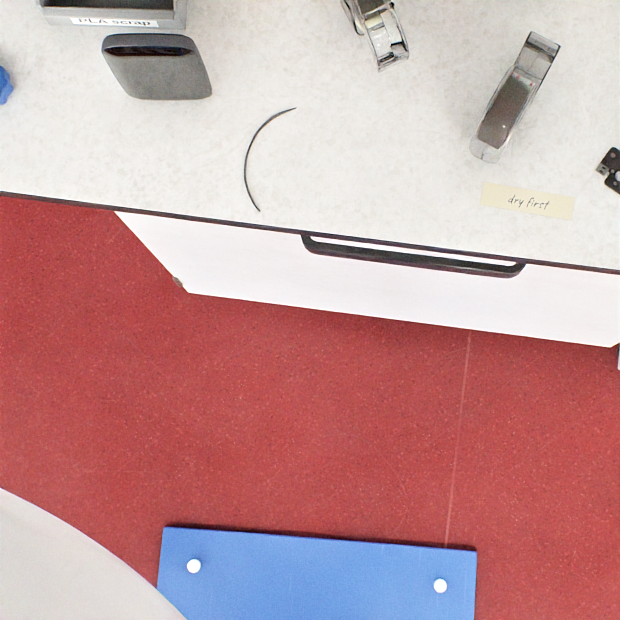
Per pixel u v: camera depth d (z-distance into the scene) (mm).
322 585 1777
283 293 1641
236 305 1855
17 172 963
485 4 979
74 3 979
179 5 945
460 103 966
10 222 1880
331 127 965
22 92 973
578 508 1801
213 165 962
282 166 961
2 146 966
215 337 1848
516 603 1782
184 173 961
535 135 962
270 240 1281
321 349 1842
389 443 1819
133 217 1257
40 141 966
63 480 1818
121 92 972
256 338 1846
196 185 959
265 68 973
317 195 957
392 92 969
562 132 962
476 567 1790
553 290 1350
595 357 1835
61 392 1838
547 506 1802
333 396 1831
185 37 859
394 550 1783
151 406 1833
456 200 954
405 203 955
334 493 1809
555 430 1819
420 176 958
